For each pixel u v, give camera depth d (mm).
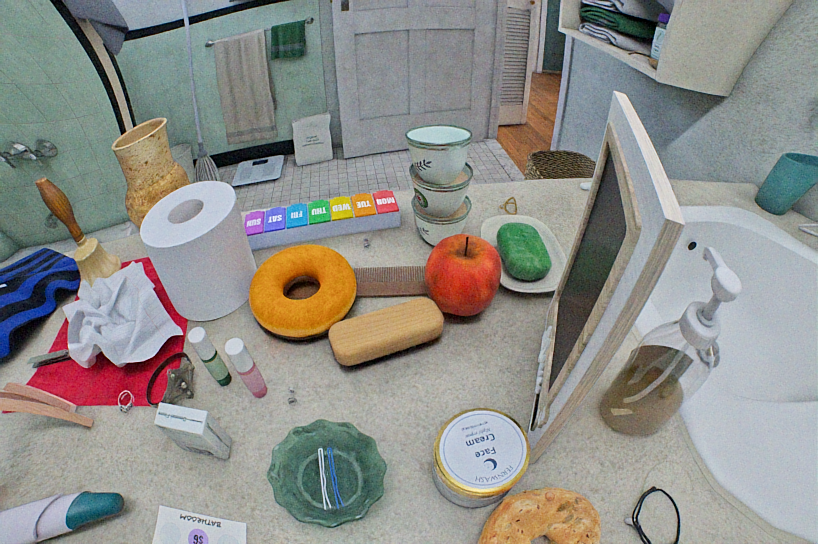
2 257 1183
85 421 266
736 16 523
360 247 450
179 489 247
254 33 1736
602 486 254
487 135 2528
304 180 2185
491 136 2524
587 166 1318
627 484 252
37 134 979
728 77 606
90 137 1035
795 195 501
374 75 2027
